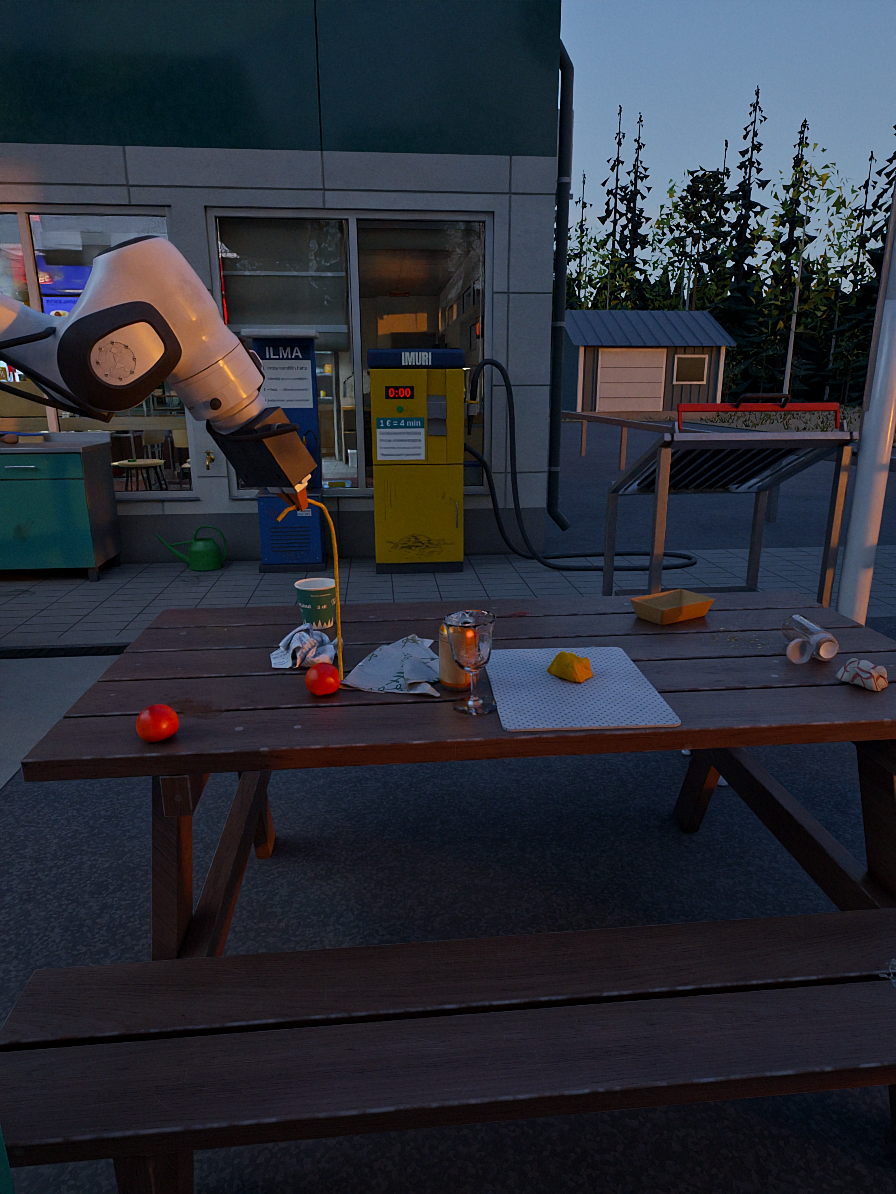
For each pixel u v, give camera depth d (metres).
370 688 1.245
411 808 2.228
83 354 0.694
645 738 1.100
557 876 1.918
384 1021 0.955
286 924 1.751
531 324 5.123
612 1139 1.250
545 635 1.516
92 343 0.693
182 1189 1.096
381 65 4.617
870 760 1.288
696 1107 1.305
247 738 1.077
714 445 2.848
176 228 4.754
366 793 2.311
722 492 3.523
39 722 2.803
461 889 1.870
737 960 1.053
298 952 1.071
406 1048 0.915
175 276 0.735
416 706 1.183
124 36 4.449
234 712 1.163
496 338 5.126
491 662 1.357
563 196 5.013
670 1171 1.199
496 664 1.348
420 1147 1.238
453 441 4.767
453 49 4.631
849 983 1.013
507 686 1.249
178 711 1.173
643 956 1.061
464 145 4.782
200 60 4.519
